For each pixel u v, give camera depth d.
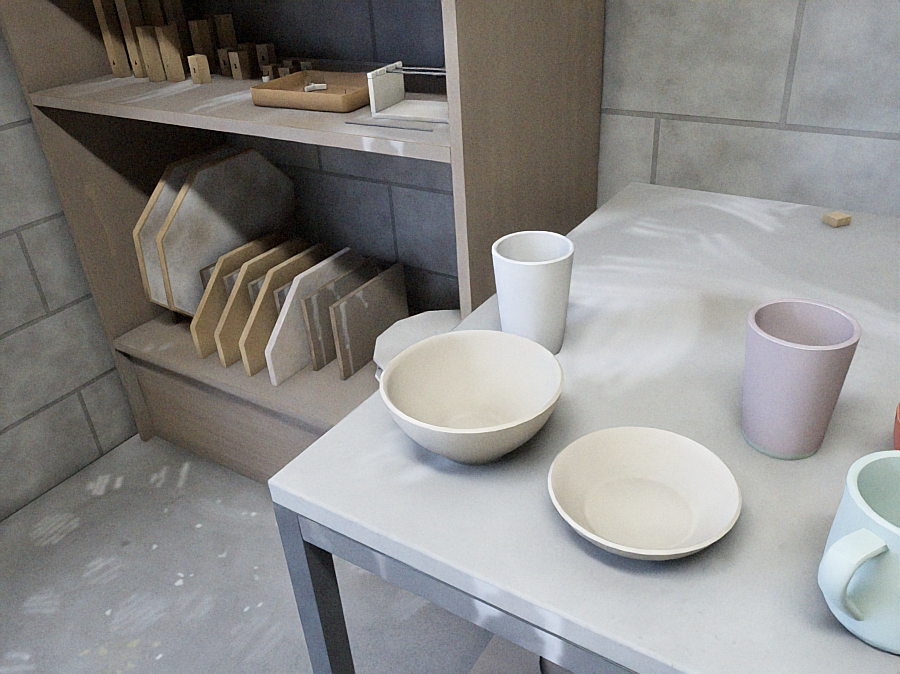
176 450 1.855
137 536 1.604
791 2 1.093
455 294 1.714
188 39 1.520
